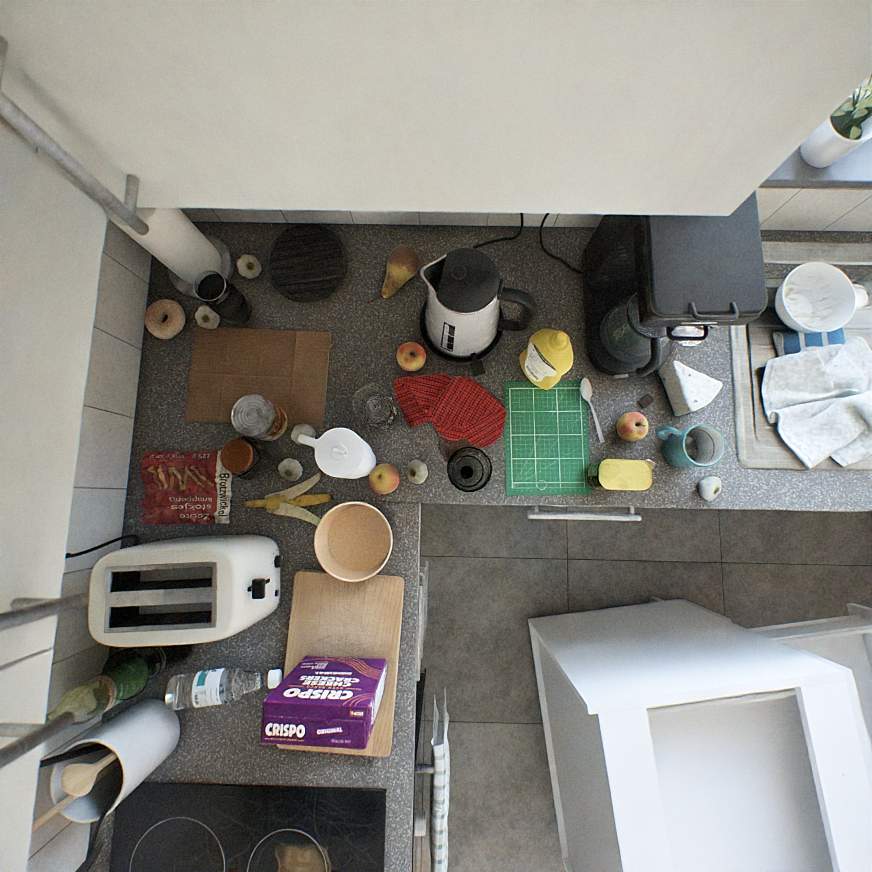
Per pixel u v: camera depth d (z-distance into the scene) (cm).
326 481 97.7
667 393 99.0
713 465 97.5
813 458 96.0
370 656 91.0
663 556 183.7
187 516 96.6
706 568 182.9
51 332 40.0
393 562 95.4
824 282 99.0
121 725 81.4
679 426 98.7
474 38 28.6
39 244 38.7
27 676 38.3
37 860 77.5
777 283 103.1
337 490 97.4
